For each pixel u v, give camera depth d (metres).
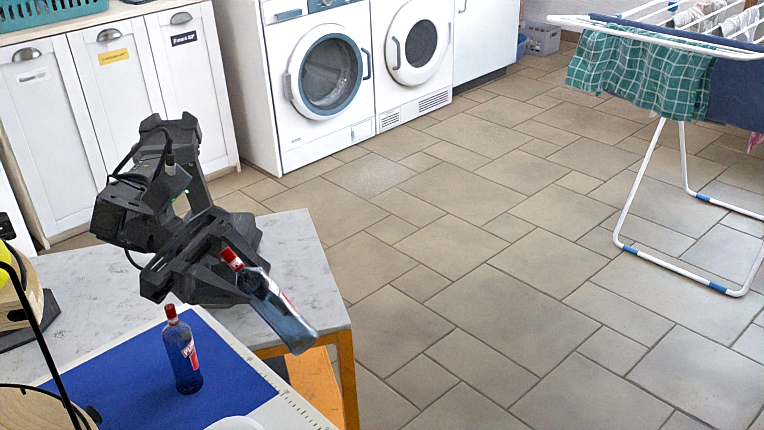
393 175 3.137
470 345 2.133
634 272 2.429
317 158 3.266
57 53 2.422
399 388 1.987
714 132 3.407
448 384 1.993
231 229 0.813
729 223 2.683
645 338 2.132
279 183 3.113
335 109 3.167
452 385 1.990
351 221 2.801
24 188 2.537
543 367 2.039
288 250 1.518
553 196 2.916
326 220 2.815
